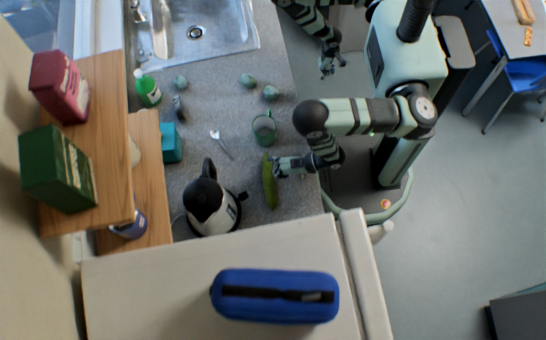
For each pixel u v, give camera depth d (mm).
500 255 2260
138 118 1141
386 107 1068
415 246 2298
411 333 2153
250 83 1560
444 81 1235
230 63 1639
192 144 1537
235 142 1534
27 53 841
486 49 2687
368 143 2232
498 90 2587
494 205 2352
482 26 2749
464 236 2304
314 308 717
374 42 1214
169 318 832
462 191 2386
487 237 2296
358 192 2151
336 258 861
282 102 1578
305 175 1487
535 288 1837
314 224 884
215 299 737
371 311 829
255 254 869
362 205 2130
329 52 1532
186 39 1885
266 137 1442
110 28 1547
